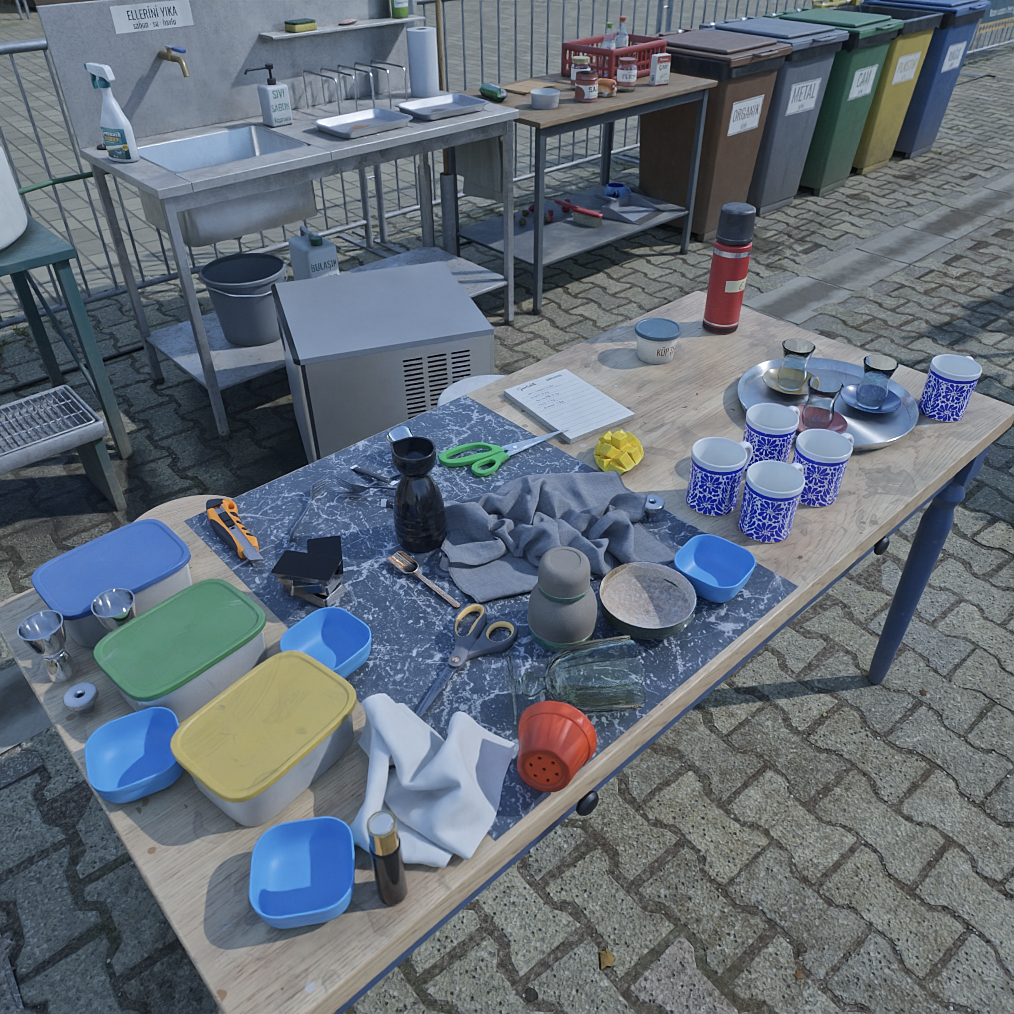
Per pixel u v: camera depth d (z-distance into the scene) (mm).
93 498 2647
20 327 3636
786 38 4152
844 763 1856
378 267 3549
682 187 4305
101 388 2658
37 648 1010
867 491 1366
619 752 980
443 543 1253
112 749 961
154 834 890
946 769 1842
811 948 1540
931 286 3929
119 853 1697
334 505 1344
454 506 1272
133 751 966
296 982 771
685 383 1653
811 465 1292
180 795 927
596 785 1081
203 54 2834
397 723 913
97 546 1160
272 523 1308
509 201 3302
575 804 1061
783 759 1864
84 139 2707
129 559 1138
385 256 4242
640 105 3566
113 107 2496
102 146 2706
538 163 3324
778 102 4316
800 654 2110
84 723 1005
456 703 1026
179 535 1287
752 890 1627
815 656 2107
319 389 2376
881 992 1479
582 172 5407
